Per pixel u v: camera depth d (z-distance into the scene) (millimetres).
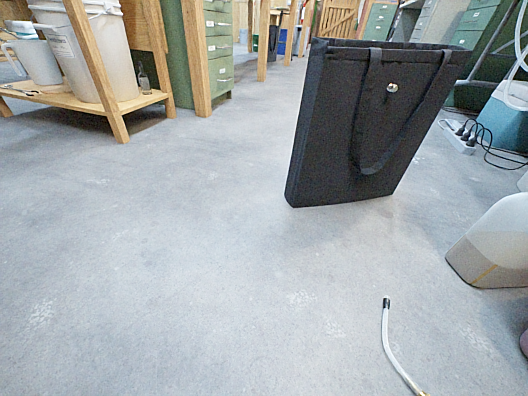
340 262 529
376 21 4437
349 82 463
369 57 441
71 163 794
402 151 636
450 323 432
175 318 408
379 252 560
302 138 553
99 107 893
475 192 808
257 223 614
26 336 372
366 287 482
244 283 471
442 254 568
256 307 433
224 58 1305
